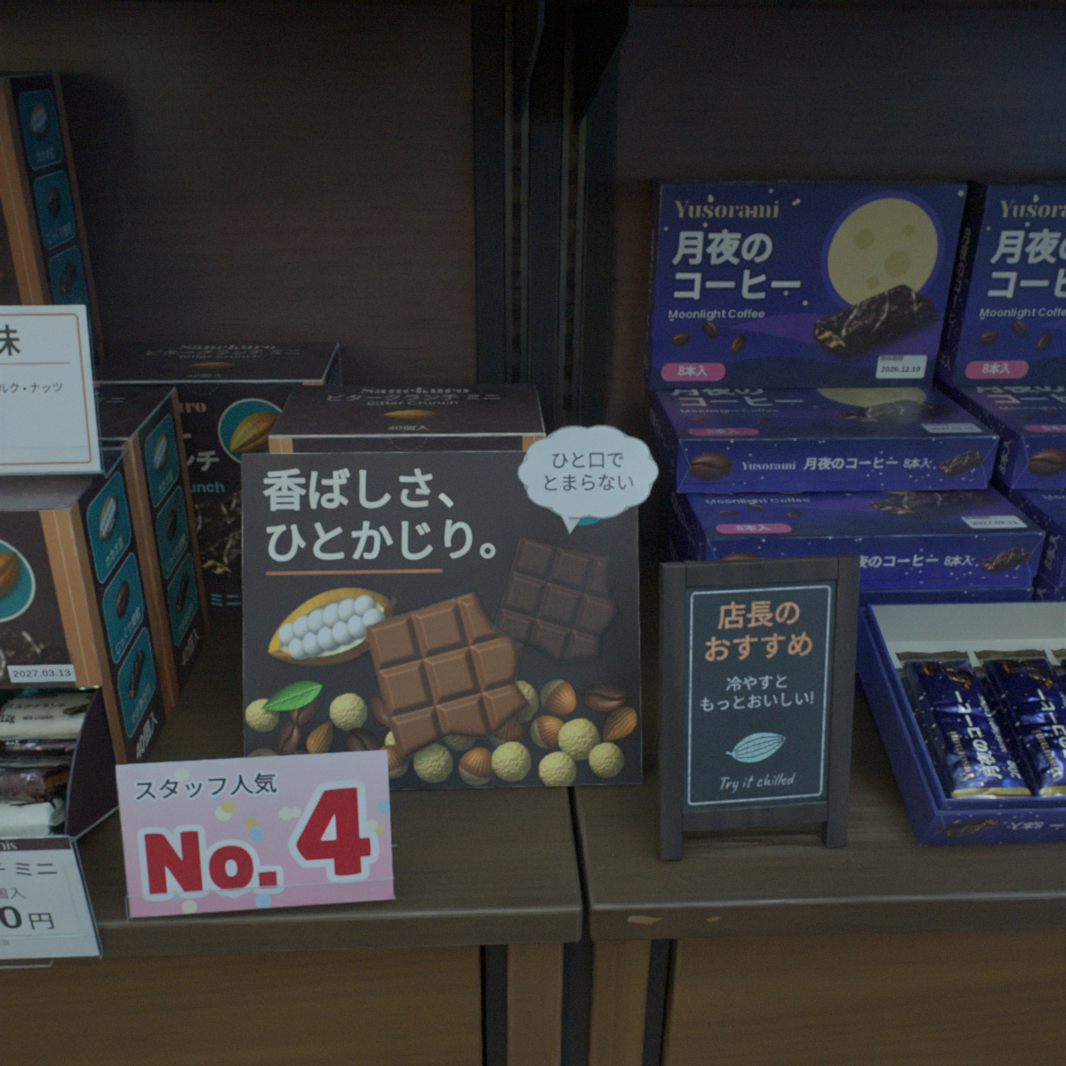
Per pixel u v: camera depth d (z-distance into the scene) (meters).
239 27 0.739
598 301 0.822
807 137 0.788
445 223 0.802
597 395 0.855
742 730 0.561
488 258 0.804
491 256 0.803
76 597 0.547
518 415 0.660
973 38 0.765
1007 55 0.771
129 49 0.741
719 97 0.774
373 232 0.802
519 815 0.605
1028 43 0.768
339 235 0.802
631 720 0.629
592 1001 0.609
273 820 0.523
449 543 0.626
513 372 0.844
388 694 0.622
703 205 0.746
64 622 0.553
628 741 0.628
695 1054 0.632
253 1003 0.596
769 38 0.758
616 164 0.790
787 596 0.548
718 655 0.551
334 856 0.530
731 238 0.757
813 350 0.795
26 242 0.676
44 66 0.743
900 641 0.688
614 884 0.557
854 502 0.717
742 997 0.613
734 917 0.549
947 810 0.565
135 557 0.628
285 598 0.621
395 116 0.768
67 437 0.550
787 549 0.670
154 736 0.659
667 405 0.769
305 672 0.620
